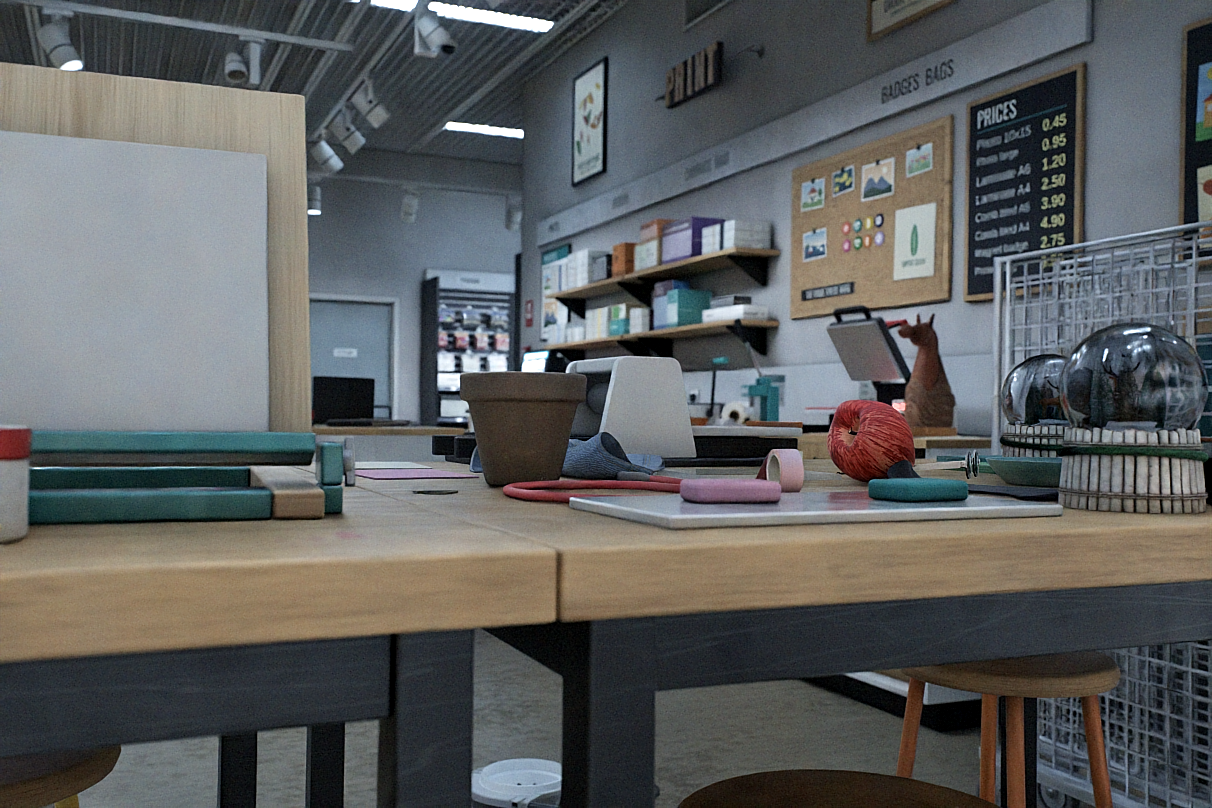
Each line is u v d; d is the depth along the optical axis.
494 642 4.763
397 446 4.382
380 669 0.557
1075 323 2.491
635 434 1.411
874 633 0.676
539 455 0.980
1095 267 2.465
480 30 7.675
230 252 0.744
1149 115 3.531
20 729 0.494
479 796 2.031
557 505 0.806
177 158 0.752
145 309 0.714
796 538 0.608
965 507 0.735
